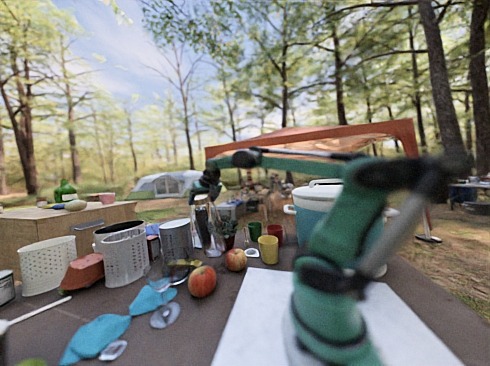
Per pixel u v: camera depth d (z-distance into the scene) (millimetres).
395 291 338
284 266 456
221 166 315
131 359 240
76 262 409
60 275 436
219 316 305
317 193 420
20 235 633
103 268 442
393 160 135
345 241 181
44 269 414
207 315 309
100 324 283
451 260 1324
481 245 1526
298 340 209
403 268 412
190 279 365
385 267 399
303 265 200
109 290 401
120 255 420
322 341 178
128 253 431
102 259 432
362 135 2536
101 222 775
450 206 2992
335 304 180
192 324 292
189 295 366
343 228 183
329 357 171
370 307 291
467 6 6349
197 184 367
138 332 283
